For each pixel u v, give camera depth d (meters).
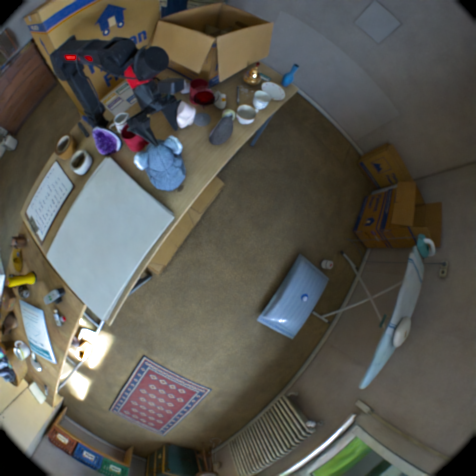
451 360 0.330
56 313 0.438
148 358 1.140
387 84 0.972
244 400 1.308
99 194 0.513
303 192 1.641
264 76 0.774
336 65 1.181
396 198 1.275
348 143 1.922
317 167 1.721
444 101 0.582
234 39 0.453
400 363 0.701
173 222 0.607
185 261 1.321
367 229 1.563
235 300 1.392
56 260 0.436
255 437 0.969
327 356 1.359
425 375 0.447
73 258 0.464
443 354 0.421
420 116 0.936
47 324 0.419
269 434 0.916
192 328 1.280
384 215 1.418
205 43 0.422
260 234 1.492
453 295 0.593
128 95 0.581
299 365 1.492
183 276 1.306
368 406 0.636
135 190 0.552
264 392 1.369
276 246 1.521
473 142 0.519
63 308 0.469
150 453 0.847
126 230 0.534
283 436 0.810
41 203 0.440
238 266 1.422
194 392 1.196
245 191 1.491
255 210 1.499
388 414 0.454
